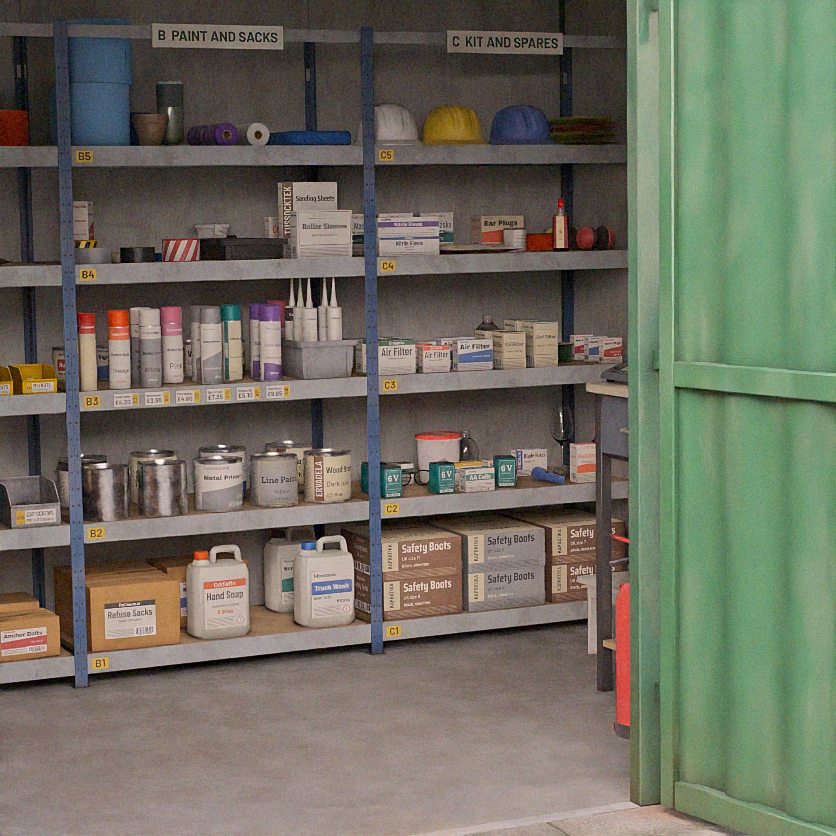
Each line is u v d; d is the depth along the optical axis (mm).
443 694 6125
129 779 5267
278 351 6481
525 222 7335
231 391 6398
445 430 7275
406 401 7202
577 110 7281
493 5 7207
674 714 4850
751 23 4504
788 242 4460
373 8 7020
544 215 7364
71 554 6229
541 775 5248
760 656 4639
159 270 6267
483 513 7368
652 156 4820
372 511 6635
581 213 7297
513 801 5025
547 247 7002
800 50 4385
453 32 6606
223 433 6929
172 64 6742
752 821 4652
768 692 4626
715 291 4674
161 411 6831
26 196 6546
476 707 5962
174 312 6429
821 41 4347
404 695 6120
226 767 5366
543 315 7398
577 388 7396
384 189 7096
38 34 6052
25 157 6065
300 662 6579
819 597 4470
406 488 6924
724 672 4740
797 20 4386
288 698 6104
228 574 6487
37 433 6644
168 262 6277
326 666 6517
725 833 4756
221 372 6414
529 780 5205
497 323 7324
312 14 6929
